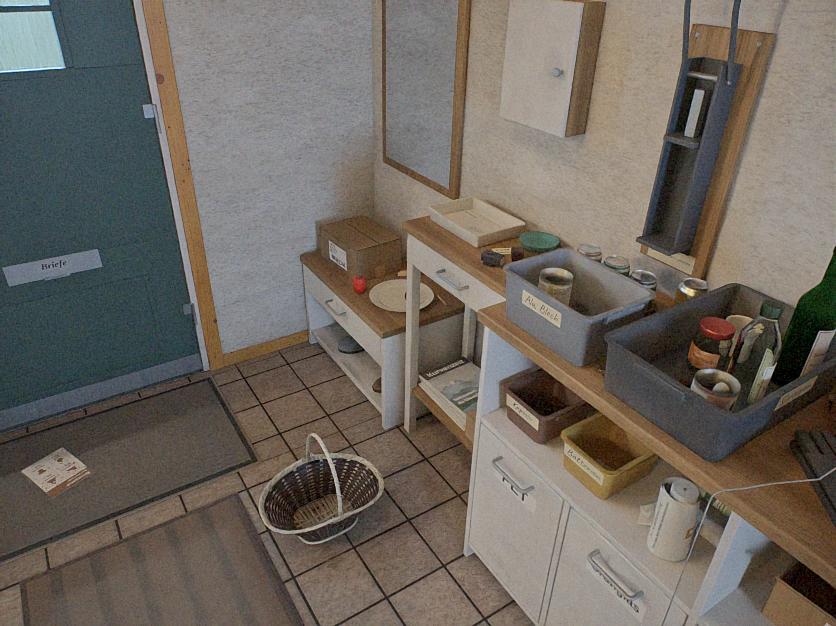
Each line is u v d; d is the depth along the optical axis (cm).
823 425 115.4
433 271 192.8
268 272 268.0
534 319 135.9
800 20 115.8
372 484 206.5
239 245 254.9
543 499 149.5
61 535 196.7
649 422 115.0
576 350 127.1
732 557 110.0
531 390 165.7
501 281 165.3
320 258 268.3
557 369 129.1
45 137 201.1
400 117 238.6
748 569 120.5
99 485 214.8
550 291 138.5
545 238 186.5
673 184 144.9
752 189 132.0
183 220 236.2
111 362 247.8
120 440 234.0
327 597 181.1
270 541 197.3
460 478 222.2
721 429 101.4
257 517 205.3
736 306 138.3
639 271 143.3
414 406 236.4
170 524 201.4
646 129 150.2
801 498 100.0
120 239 228.3
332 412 251.4
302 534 189.7
